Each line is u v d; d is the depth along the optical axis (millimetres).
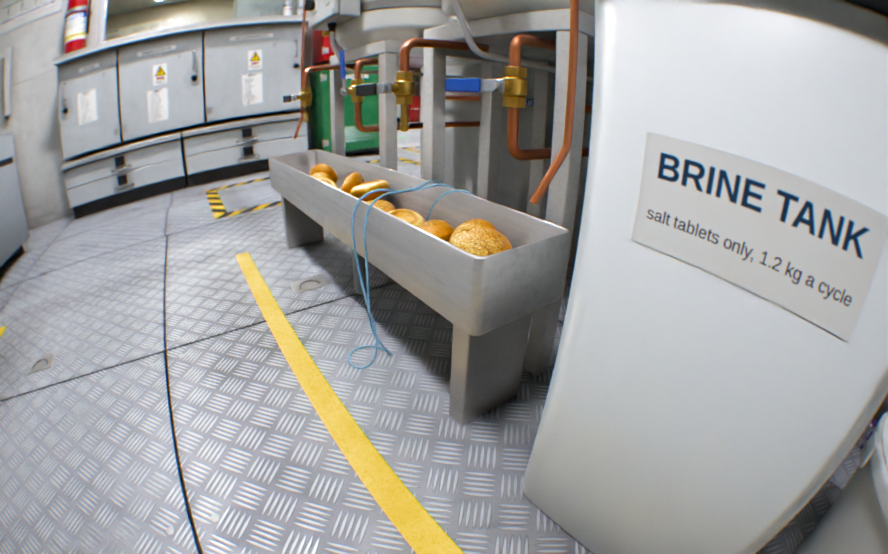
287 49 1962
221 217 1362
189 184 1950
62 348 570
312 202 724
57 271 925
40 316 667
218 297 809
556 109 439
